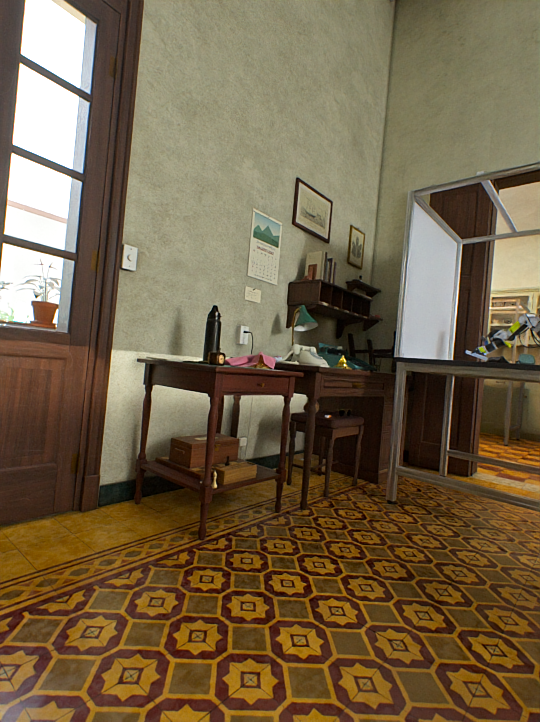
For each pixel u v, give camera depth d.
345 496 2.361
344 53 3.263
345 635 1.121
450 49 3.501
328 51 3.093
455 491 2.686
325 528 1.858
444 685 0.974
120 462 1.957
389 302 3.694
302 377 2.140
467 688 0.972
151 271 2.029
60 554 1.420
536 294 5.884
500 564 1.656
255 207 2.576
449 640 1.142
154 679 0.913
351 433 2.512
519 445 5.096
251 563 1.472
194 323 2.254
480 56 3.332
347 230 3.456
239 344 2.534
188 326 2.223
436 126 3.529
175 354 2.167
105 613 1.124
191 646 1.026
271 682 0.933
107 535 1.595
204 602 1.213
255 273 2.600
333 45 3.139
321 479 2.679
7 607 1.116
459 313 3.213
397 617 1.226
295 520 1.921
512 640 1.170
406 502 2.354
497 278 6.540
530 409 5.688
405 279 2.320
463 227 3.239
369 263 3.793
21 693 0.849
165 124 2.045
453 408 3.194
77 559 1.396
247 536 1.697
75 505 1.801
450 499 2.493
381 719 0.862
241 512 1.962
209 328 1.946
